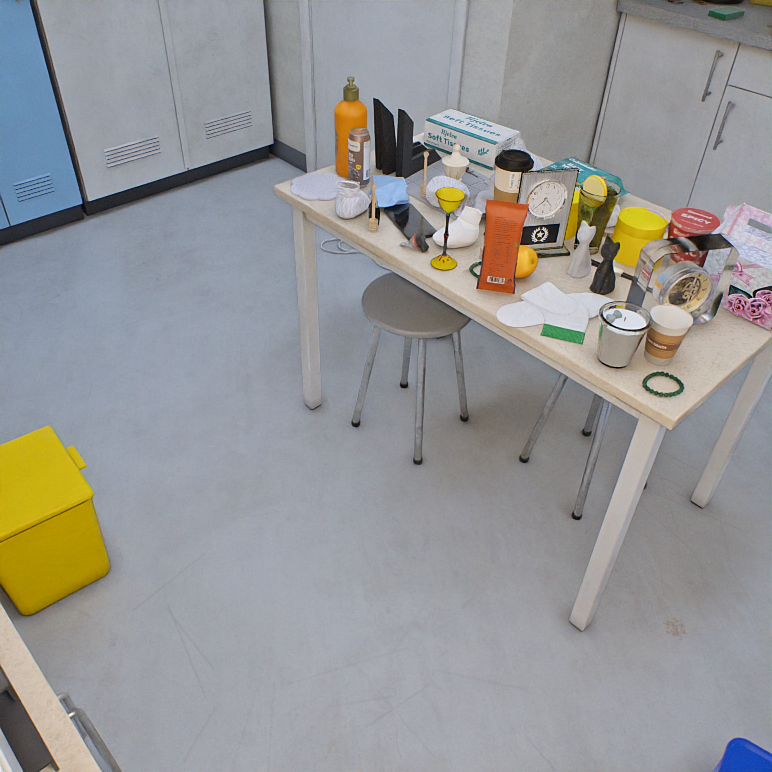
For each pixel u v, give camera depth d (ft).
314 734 4.959
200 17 9.723
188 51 9.844
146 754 4.829
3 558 5.052
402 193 5.623
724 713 5.151
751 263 4.491
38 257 9.366
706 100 8.530
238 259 9.471
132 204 10.500
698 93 8.562
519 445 7.082
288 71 10.666
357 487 6.620
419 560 6.045
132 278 9.066
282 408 7.376
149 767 4.769
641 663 5.417
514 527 6.331
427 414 7.373
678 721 5.099
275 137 11.645
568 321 4.577
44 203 9.536
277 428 7.159
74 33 8.761
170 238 9.818
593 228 4.758
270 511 6.385
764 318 4.554
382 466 6.822
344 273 9.294
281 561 5.998
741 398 5.761
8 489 5.216
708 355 4.373
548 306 4.667
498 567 6.016
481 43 7.959
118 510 6.344
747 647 5.540
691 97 8.642
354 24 9.282
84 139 9.476
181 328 8.327
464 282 4.894
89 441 6.953
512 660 5.405
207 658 5.346
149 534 6.163
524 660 5.407
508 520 6.387
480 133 6.207
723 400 7.667
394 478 6.715
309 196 5.703
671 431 7.291
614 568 6.043
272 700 5.126
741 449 7.130
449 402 7.518
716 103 8.461
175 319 8.453
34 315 8.431
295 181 5.891
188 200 10.641
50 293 8.772
